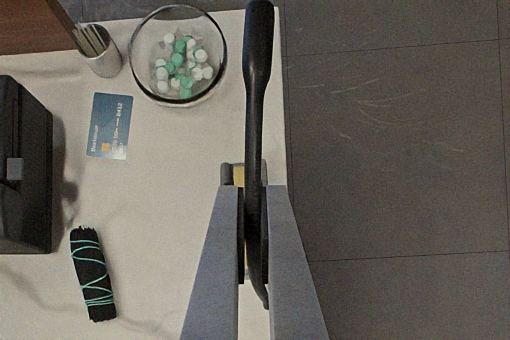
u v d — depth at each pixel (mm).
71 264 657
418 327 1534
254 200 171
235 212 164
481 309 1523
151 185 652
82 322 656
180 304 648
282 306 130
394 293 1539
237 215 165
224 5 1576
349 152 1550
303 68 1560
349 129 1550
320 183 1555
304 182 1558
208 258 146
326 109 1555
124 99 653
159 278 650
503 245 1520
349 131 1550
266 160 643
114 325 653
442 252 1531
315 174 1556
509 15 1523
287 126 1562
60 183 659
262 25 158
